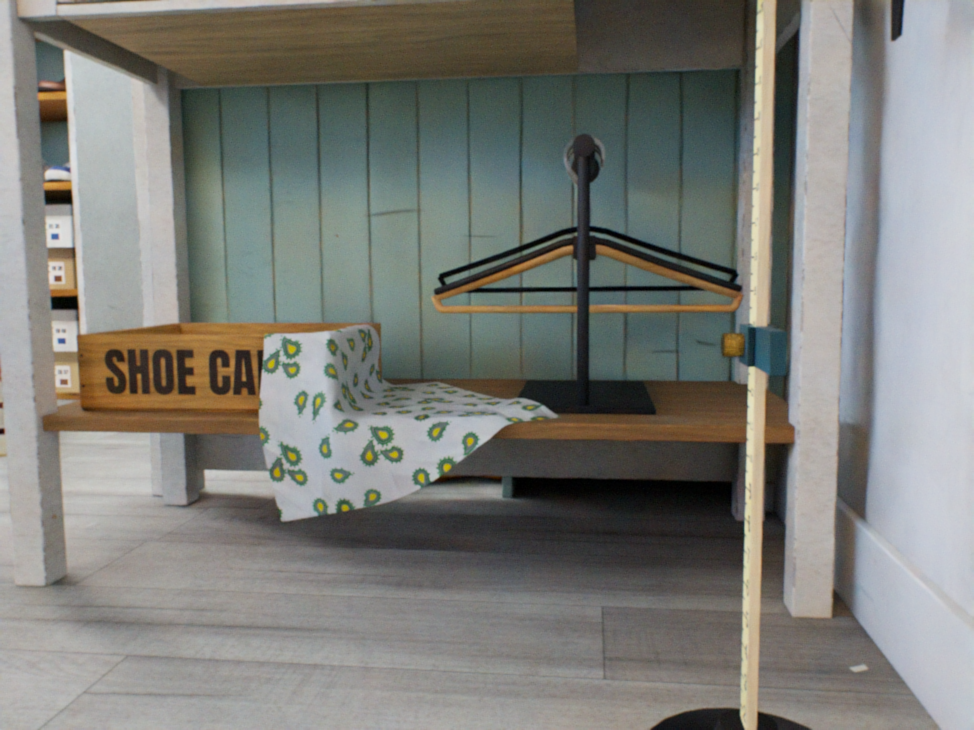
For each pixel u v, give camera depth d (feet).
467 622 3.126
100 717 2.475
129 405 3.570
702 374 4.503
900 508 2.809
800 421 3.070
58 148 8.504
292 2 3.177
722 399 3.780
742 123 4.230
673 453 4.546
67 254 7.628
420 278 4.648
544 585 3.489
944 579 2.457
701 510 4.563
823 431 3.064
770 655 2.839
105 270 7.881
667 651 2.875
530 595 3.382
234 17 3.334
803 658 2.815
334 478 3.284
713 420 3.252
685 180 4.411
